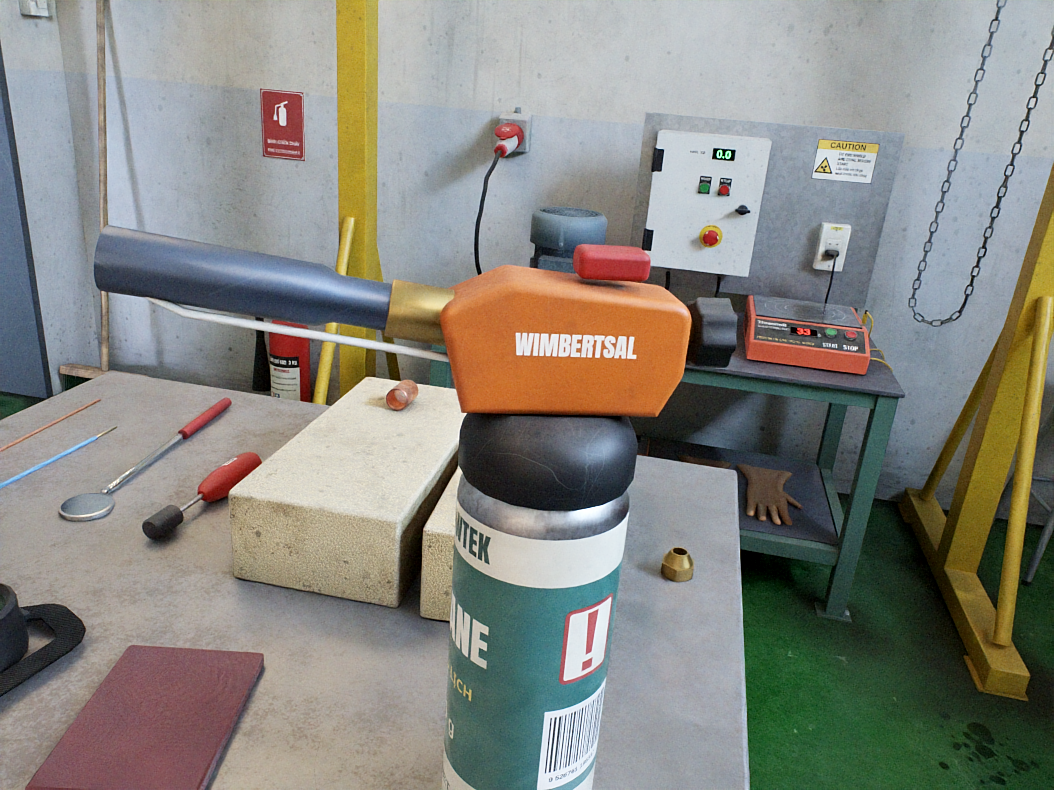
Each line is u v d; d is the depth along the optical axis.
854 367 1.895
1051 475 2.532
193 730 0.407
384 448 0.590
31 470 0.652
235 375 3.050
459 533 0.319
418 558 0.552
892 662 1.892
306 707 0.438
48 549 0.556
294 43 2.589
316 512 0.508
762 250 2.277
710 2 2.299
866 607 2.091
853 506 1.927
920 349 2.490
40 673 0.448
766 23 2.287
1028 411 1.870
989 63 2.207
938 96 2.257
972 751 1.651
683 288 2.582
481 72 2.495
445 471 0.591
